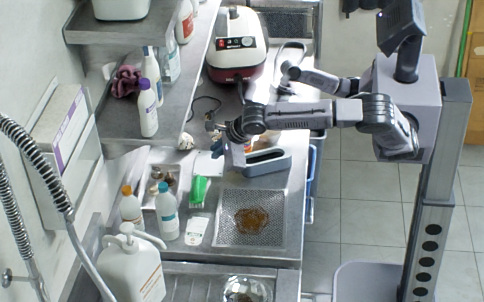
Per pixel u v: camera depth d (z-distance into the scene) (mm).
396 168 3885
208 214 2390
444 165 2268
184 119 2060
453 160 2249
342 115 1705
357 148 4037
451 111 2127
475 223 3530
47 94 1694
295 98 2910
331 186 3791
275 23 3666
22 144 1096
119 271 1911
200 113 2855
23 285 1622
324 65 4077
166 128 2027
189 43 2404
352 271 2985
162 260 2416
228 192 2461
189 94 2160
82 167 1899
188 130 2768
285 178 2518
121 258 1919
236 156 1813
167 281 2170
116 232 2281
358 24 3875
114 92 2160
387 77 2151
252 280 2121
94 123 1831
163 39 1760
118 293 1967
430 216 2405
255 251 2247
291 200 2427
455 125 2159
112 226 2232
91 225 2064
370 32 3899
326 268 3338
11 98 1511
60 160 1618
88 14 1884
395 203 3667
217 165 2575
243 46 2852
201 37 2433
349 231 3522
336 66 4072
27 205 1622
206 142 2703
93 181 1839
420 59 2223
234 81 2934
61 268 1863
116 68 2250
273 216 2360
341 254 3404
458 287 3217
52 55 1730
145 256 1943
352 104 1713
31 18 1596
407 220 3566
